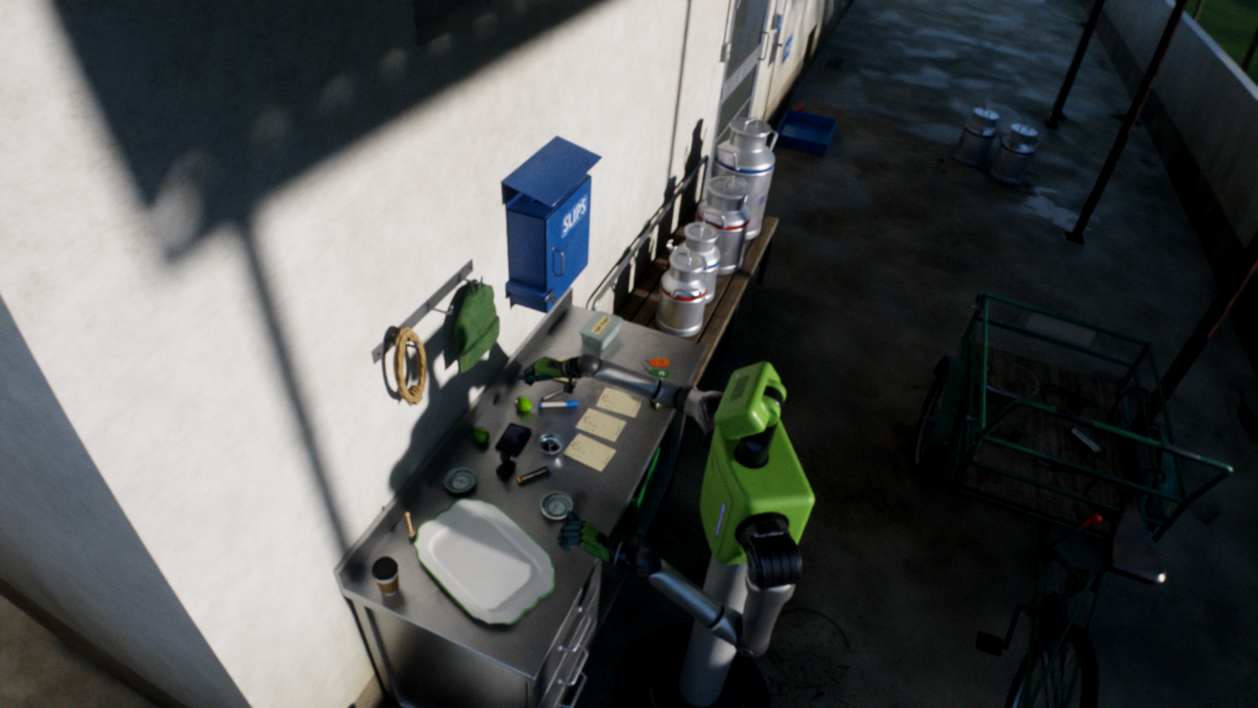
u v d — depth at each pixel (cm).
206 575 136.9
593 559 197.8
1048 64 885.7
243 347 129.6
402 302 174.7
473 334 200.7
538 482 216.5
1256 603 295.3
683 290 316.1
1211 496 343.6
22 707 229.9
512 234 214.9
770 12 483.9
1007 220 546.8
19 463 126.8
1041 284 481.1
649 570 174.6
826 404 377.3
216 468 131.7
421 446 206.2
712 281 353.6
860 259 487.0
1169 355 431.7
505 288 226.0
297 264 136.5
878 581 298.4
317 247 140.4
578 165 218.8
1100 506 263.5
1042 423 315.1
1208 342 446.1
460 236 191.0
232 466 135.8
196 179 108.6
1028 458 298.4
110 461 108.2
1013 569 306.0
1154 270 510.3
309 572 171.2
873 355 410.4
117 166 94.9
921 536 317.0
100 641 207.3
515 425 232.1
